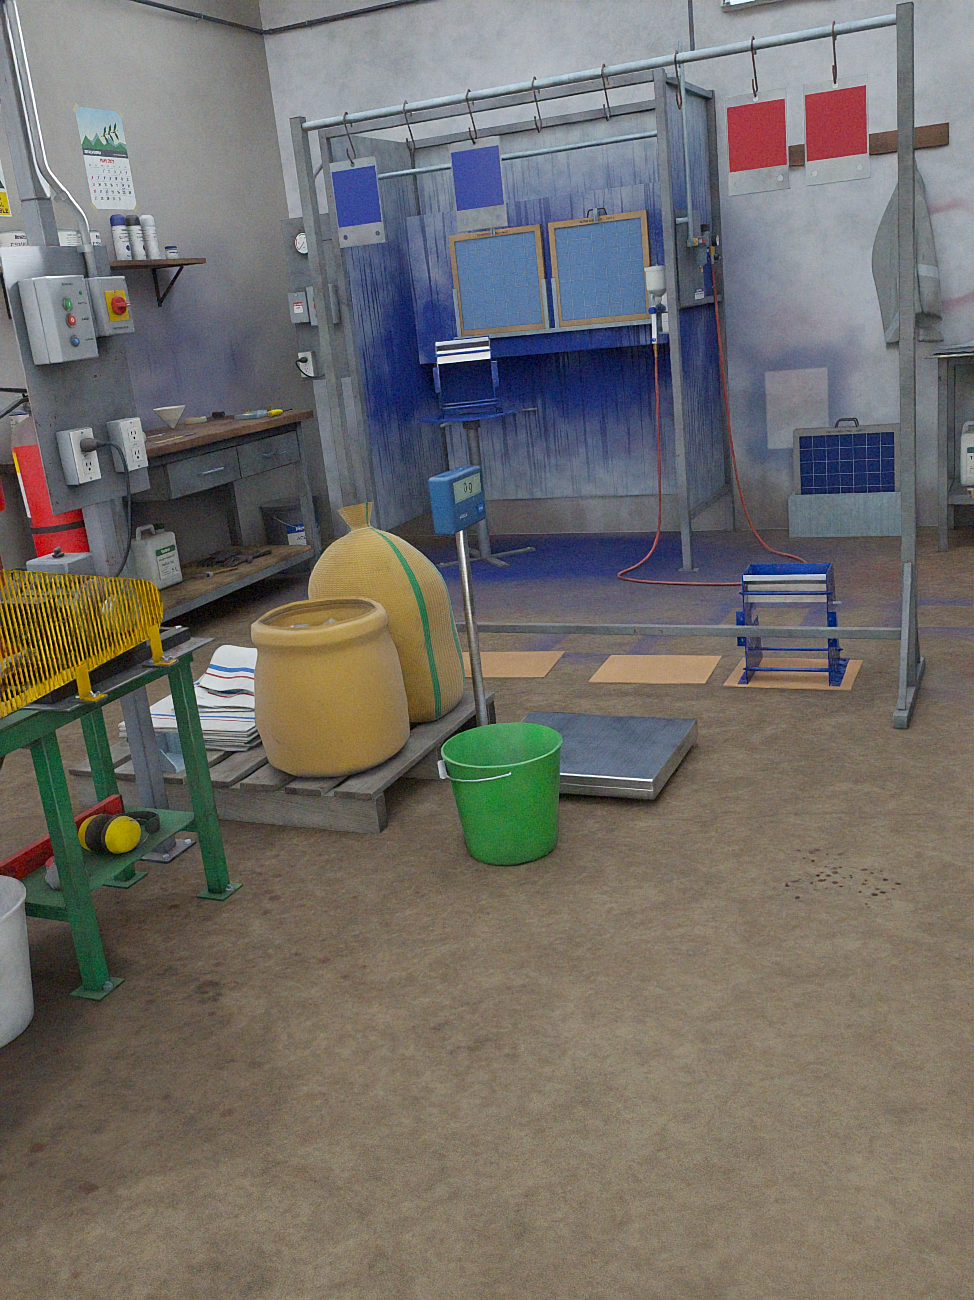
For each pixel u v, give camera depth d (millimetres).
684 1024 2198
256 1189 1898
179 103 5906
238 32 6321
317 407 7074
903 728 3442
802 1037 2125
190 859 3100
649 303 5878
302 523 6327
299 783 3198
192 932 2725
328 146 5619
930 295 5434
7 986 2333
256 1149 1990
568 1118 1983
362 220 3928
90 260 2803
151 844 2729
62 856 2424
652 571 5603
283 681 3118
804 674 3972
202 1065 2231
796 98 5583
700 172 5632
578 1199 1805
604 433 6416
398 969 2482
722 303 5939
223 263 6249
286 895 2851
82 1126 2095
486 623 4189
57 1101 2172
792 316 5875
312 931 2672
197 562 5865
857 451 5818
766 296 5895
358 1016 2333
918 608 4580
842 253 5702
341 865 2975
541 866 2858
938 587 4833
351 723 3130
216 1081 2180
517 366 6497
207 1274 1739
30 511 2897
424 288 6353
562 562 5984
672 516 6416
